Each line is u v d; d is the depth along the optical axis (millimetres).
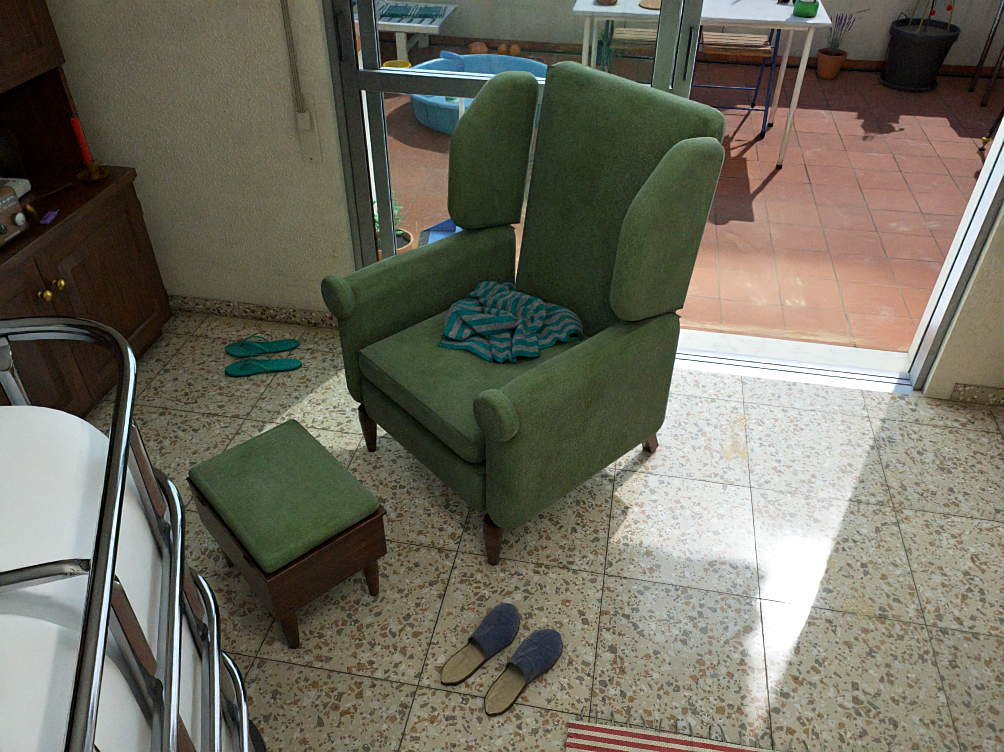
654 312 1972
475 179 2220
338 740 1747
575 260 2263
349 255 2787
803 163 4246
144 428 2545
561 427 1877
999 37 5227
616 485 2361
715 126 1891
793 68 5533
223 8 2345
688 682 1862
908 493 2347
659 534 2214
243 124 2558
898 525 2249
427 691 1838
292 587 1769
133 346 2692
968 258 2417
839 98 5053
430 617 1995
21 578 669
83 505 814
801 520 2260
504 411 1706
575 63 2168
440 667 1887
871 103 4982
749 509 2291
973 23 5206
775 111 4612
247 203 2735
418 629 1968
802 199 3901
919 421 2602
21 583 670
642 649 1929
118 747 712
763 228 3659
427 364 2076
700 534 2215
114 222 2530
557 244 2306
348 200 2689
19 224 2158
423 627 1972
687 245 1922
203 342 2918
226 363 2819
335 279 2101
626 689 1846
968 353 2576
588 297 2266
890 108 4912
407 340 2168
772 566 2130
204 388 2707
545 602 2033
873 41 5371
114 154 2716
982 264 2390
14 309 2159
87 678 571
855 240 3573
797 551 2171
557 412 1834
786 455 2469
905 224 3698
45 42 2288
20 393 959
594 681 1861
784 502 2314
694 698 1831
